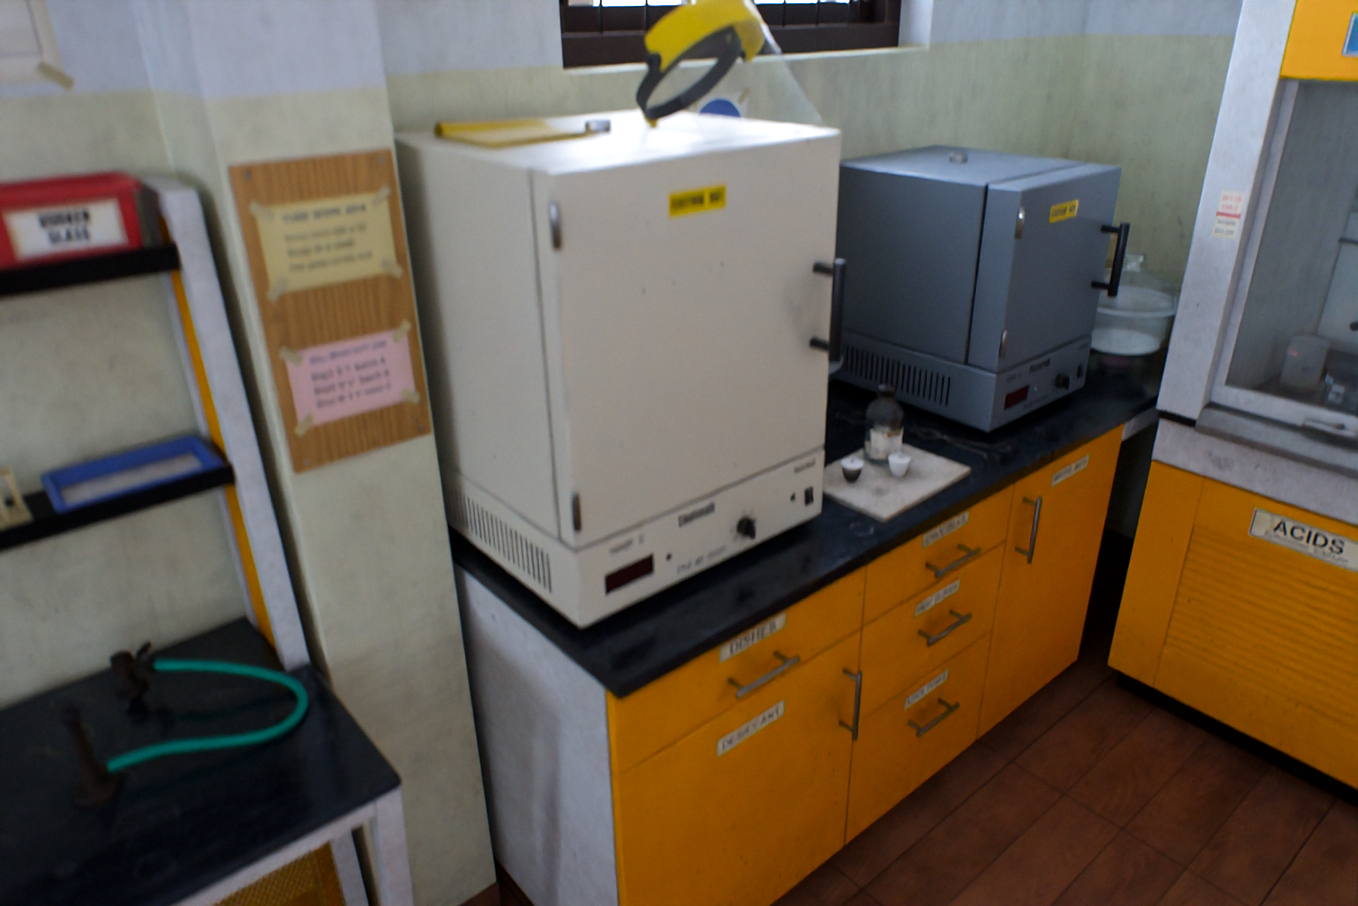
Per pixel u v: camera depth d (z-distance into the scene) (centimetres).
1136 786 238.6
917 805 234.0
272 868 127.8
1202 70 272.6
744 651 161.3
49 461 145.5
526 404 140.4
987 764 246.2
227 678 155.7
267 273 132.9
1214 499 228.9
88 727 145.5
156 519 158.6
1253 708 236.5
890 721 204.7
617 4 201.9
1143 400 234.1
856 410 230.9
